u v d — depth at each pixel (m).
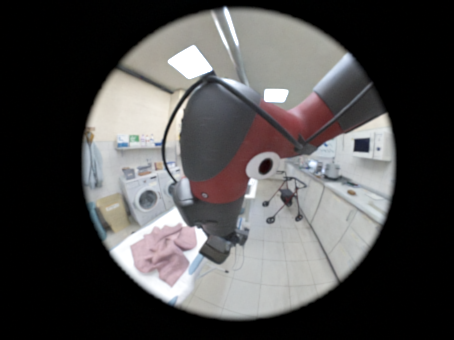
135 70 0.667
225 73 1.352
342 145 1.074
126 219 0.771
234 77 1.483
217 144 0.059
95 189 0.485
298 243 0.897
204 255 0.137
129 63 0.485
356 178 0.766
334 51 0.411
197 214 0.094
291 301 0.256
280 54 0.796
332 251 0.499
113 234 0.504
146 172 1.168
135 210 0.850
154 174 1.253
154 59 0.654
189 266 0.185
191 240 0.295
